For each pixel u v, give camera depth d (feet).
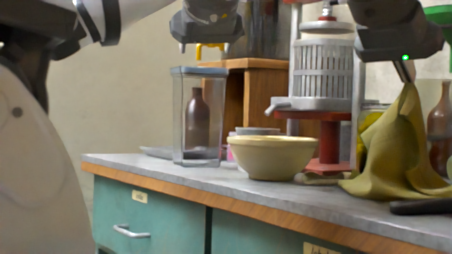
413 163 3.261
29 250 1.931
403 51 3.051
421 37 2.997
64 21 2.003
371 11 2.874
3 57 1.923
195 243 3.822
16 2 1.914
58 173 1.931
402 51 3.054
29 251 1.933
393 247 2.397
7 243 1.880
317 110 4.243
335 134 4.561
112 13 2.892
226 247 3.525
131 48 6.348
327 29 4.461
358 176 3.475
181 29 3.596
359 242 2.546
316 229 2.767
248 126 5.120
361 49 3.158
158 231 4.251
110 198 4.980
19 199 1.870
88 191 6.181
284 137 4.040
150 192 4.368
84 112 6.135
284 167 3.630
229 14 3.373
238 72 5.807
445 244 2.199
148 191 4.396
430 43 2.992
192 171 4.137
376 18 2.897
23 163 1.867
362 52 3.153
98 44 6.182
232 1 3.277
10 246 1.889
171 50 6.563
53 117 5.993
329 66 4.367
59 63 6.005
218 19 3.363
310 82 4.417
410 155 3.267
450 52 4.011
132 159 4.948
